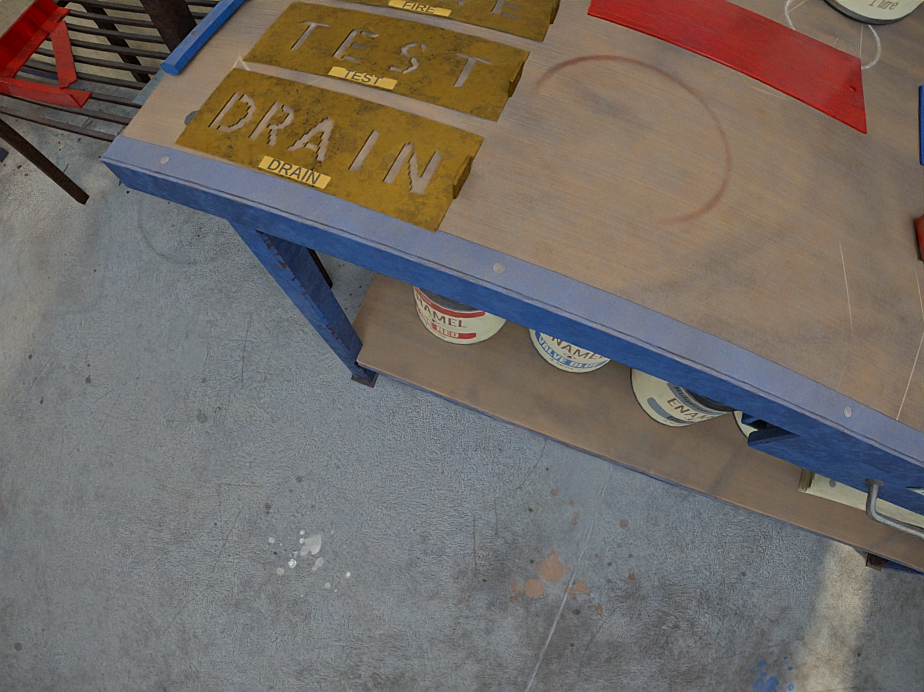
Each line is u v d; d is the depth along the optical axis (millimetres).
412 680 930
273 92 315
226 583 975
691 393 702
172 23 403
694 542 1007
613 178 299
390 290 940
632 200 295
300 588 978
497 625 964
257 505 1022
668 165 303
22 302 1143
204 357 1108
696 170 303
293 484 1036
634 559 1000
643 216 292
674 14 344
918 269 289
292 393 1088
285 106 313
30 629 920
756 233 291
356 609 969
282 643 944
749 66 331
